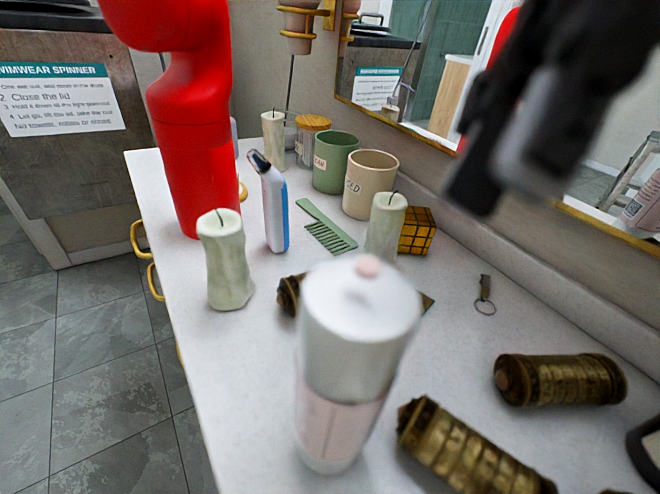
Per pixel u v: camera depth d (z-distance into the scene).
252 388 0.293
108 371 1.043
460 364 0.337
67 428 0.902
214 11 0.312
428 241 0.463
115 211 1.368
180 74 0.355
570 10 0.095
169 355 1.110
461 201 0.117
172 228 0.471
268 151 0.633
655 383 0.344
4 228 1.544
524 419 0.297
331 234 0.492
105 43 0.771
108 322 1.189
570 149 0.080
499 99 0.124
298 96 0.864
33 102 0.763
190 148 0.366
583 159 0.080
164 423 0.938
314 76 0.769
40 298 1.243
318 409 0.172
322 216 0.529
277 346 0.331
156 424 0.934
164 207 0.512
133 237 0.580
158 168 0.616
